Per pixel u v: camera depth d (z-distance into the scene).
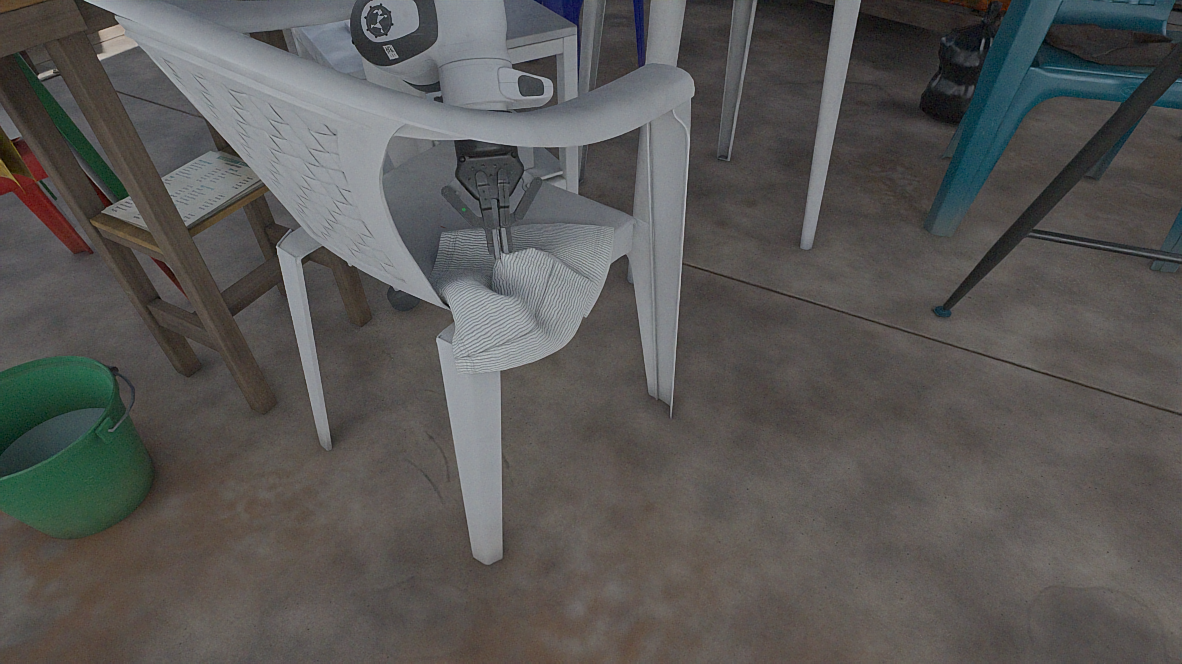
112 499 1.002
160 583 0.968
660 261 0.977
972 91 1.976
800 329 1.381
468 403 0.794
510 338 0.742
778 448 1.156
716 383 1.267
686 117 0.744
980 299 1.458
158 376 1.268
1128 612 0.949
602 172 1.847
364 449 1.147
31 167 1.071
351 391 1.244
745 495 1.086
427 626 0.926
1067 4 1.544
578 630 0.924
